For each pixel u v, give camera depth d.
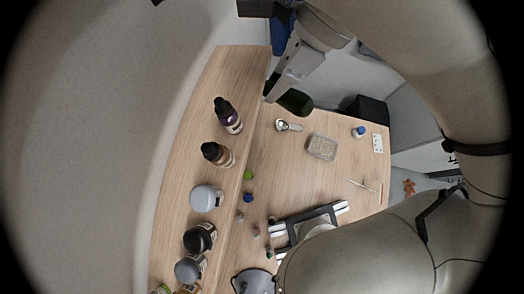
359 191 0.446
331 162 0.491
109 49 0.080
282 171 0.509
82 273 0.059
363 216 0.418
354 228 0.068
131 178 0.142
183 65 0.194
